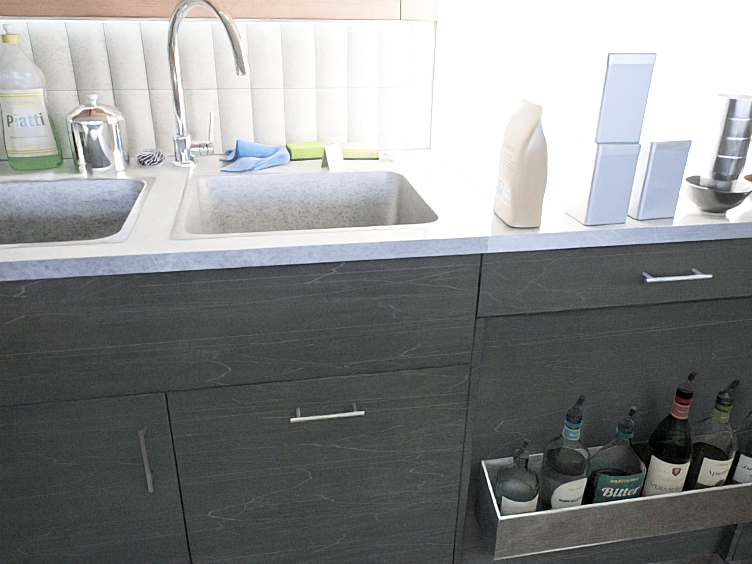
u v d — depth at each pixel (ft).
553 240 3.385
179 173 4.323
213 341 3.325
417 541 4.237
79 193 4.150
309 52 4.653
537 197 3.334
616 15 3.450
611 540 4.174
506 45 3.469
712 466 4.154
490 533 4.066
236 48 3.721
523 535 3.991
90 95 4.201
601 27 3.462
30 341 3.133
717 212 3.667
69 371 3.240
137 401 3.388
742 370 4.283
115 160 4.292
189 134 4.475
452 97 4.472
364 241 3.191
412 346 3.576
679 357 4.125
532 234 3.345
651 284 3.713
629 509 4.079
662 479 4.143
